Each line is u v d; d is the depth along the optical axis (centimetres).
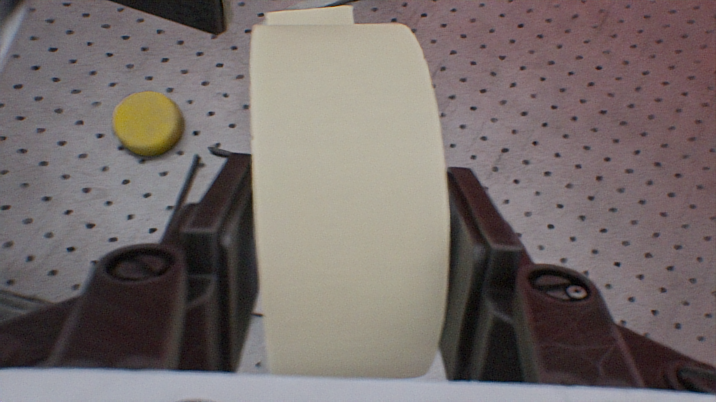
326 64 10.2
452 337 9.4
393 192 9.4
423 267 9.6
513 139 55.0
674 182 55.3
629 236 52.8
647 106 58.0
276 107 9.5
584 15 61.2
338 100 9.7
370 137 9.5
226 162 10.5
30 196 48.1
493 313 7.9
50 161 49.3
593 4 61.9
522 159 54.4
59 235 47.2
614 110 57.4
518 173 53.8
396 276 9.6
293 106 9.5
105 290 6.6
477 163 53.7
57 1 54.9
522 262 9.4
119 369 5.4
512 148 54.7
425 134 9.6
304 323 9.7
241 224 9.0
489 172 53.5
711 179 55.9
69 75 52.3
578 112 56.9
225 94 53.8
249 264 10.1
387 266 9.5
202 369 8.0
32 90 51.4
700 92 59.4
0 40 15.8
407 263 9.5
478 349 8.5
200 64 54.2
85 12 54.8
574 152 55.2
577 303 7.3
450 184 10.8
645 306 50.6
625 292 50.9
